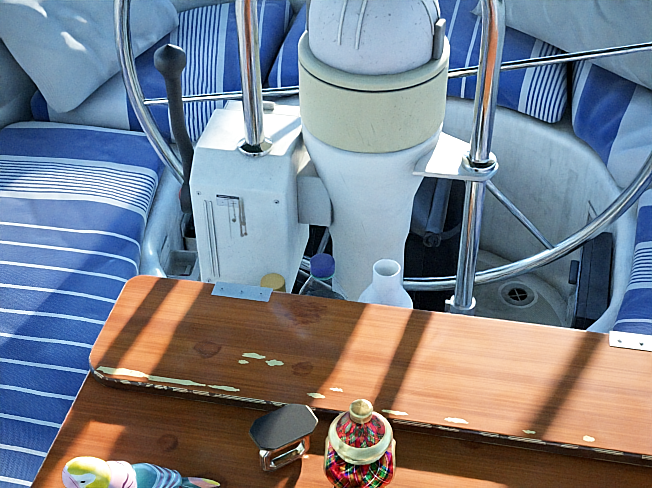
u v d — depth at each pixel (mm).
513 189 2142
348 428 896
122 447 1018
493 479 982
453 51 2091
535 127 2022
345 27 1201
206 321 1132
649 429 1005
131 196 1758
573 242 1678
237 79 2019
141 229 1706
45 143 1883
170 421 1043
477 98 1238
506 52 2075
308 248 1942
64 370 1433
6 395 1389
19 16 1861
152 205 1819
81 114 1961
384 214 1399
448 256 1902
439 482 980
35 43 1877
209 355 1091
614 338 1103
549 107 1971
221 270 1457
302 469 994
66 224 1686
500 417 1019
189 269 1844
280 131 1394
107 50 1941
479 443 1017
